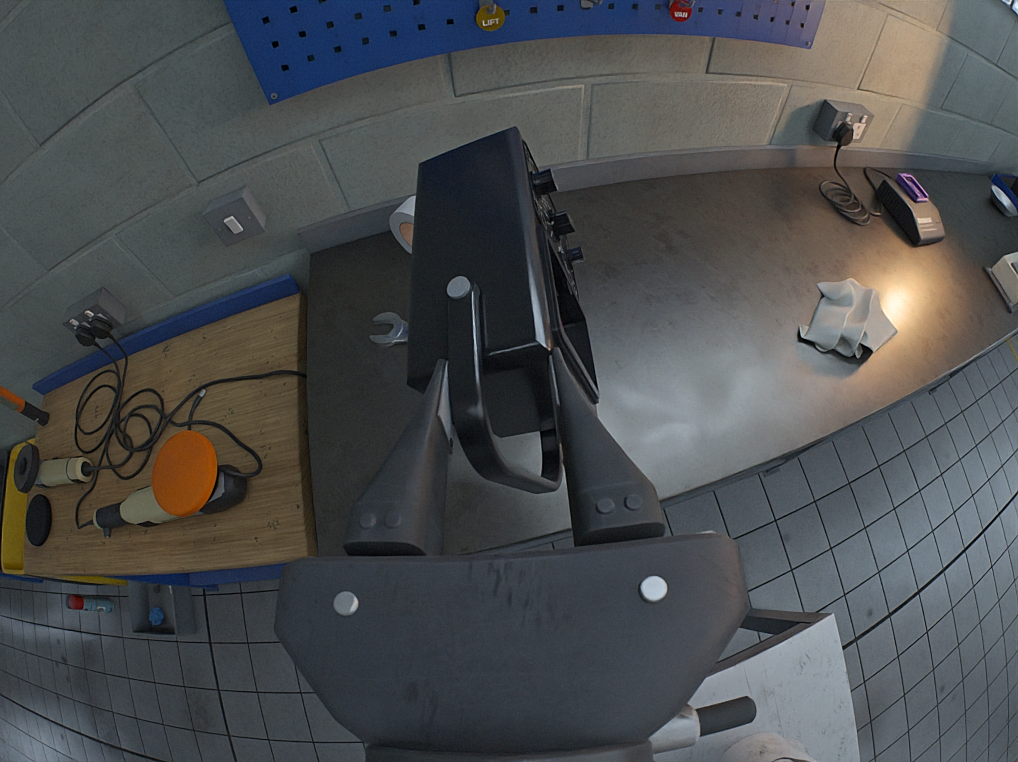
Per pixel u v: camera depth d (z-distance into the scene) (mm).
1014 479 1134
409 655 74
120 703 1005
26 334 617
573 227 240
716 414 562
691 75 596
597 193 773
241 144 527
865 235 706
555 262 205
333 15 387
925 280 646
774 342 606
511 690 67
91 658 1086
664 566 83
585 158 737
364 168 646
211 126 480
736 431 548
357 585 86
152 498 563
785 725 421
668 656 68
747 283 659
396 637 77
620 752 55
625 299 657
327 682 70
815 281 655
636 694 64
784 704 438
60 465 610
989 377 1401
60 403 754
